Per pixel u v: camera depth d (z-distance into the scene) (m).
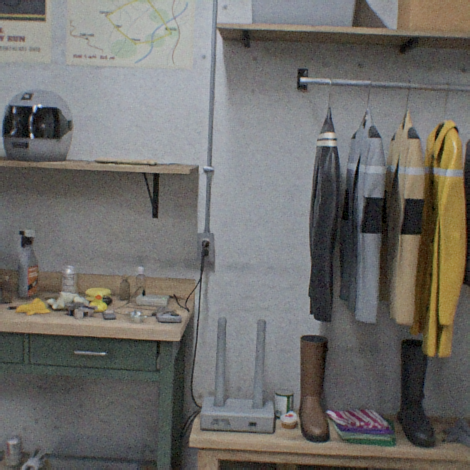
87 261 3.009
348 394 3.036
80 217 2.987
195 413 3.073
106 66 2.905
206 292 3.005
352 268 2.640
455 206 2.391
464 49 2.839
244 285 2.995
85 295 2.976
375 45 2.852
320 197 2.411
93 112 2.930
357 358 3.014
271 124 2.907
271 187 2.939
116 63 2.899
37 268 2.920
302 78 2.587
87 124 2.937
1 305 2.743
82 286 3.005
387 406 3.035
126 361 2.589
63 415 3.099
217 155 2.932
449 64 2.849
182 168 2.576
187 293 2.990
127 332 2.524
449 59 2.847
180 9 2.862
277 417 2.937
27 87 2.928
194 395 3.063
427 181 2.649
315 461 2.755
